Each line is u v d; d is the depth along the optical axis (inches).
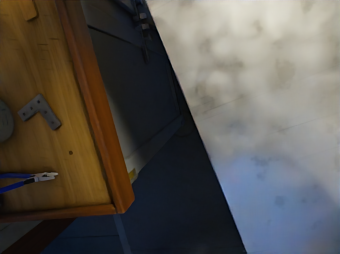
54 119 14.49
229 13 9.74
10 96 15.12
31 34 13.71
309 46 9.32
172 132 35.53
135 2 28.35
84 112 14.03
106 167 13.80
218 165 11.37
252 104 10.35
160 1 10.30
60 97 14.21
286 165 10.58
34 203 16.78
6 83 14.96
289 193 10.84
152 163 54.47
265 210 11.31
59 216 15.63
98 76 14.16
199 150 50.94
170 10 10.28
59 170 15.52
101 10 21.36
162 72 37.18
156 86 32.52
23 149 15.87
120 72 21.87
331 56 9.21
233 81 10.32
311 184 10.51
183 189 54.05
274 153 10.59
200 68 10.54
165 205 56.21
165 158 53.36
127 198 14.89
